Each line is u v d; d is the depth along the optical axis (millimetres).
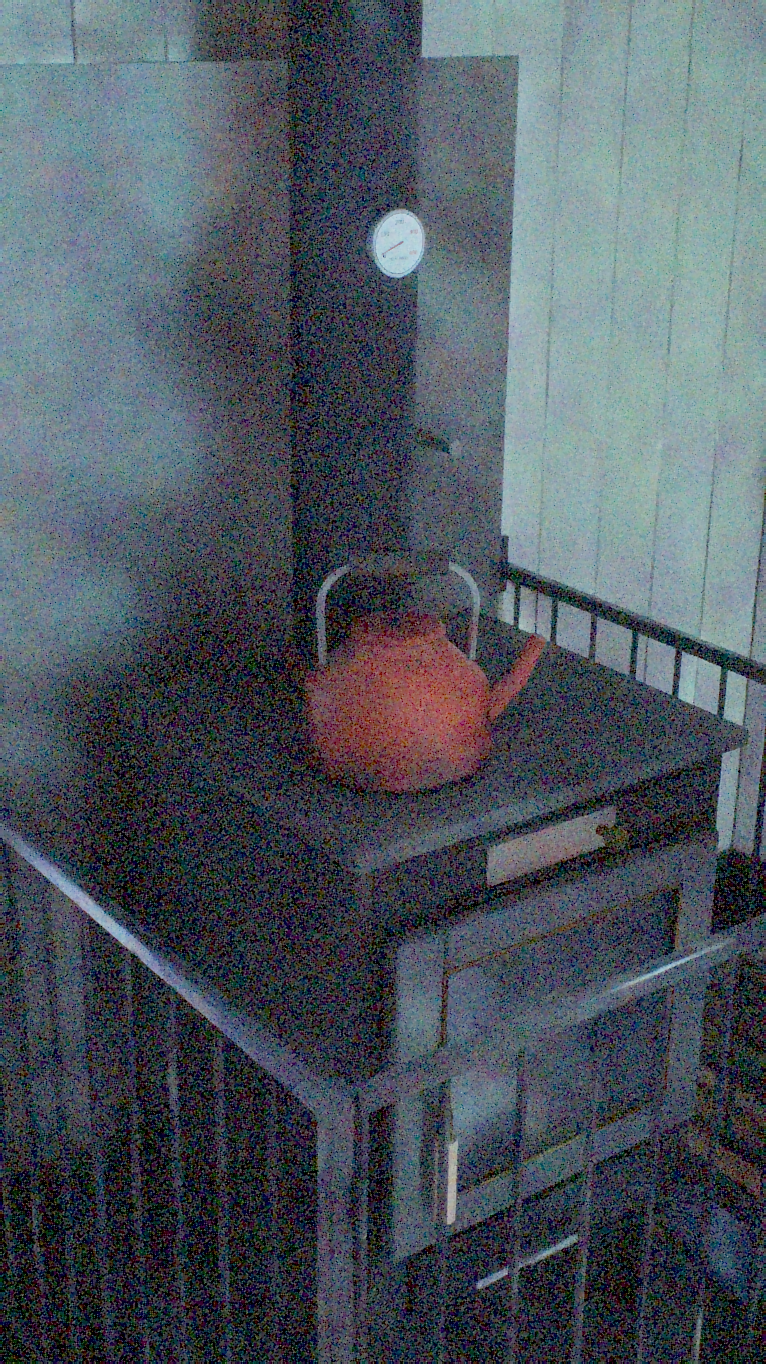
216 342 1965
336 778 1612
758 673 2001
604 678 1893
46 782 2011
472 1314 2023
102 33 1809
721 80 2339
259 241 1957
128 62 1801
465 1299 2046
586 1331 2000
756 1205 2210
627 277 2350
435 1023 1614
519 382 2294
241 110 1894
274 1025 1725
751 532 2665
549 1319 2017
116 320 1882
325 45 1606
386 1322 1750
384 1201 1672
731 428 2565
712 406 2526
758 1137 2346
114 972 2156
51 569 1929
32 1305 2029
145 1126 2283
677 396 2476
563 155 2219
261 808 1621
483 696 1625
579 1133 1798
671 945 1798
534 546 2402
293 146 1670
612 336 2367
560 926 1677
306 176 1663
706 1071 2440
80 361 1872
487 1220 1798
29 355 1835
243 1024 1305
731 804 2846
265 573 2104
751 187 2435
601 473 2438
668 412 2475
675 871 1756
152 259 1886
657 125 2298
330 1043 1640
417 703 1579
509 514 2356
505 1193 1754
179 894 1837
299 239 1693
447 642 1640
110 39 1816
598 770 1672
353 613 1808
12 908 1651
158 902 1883
